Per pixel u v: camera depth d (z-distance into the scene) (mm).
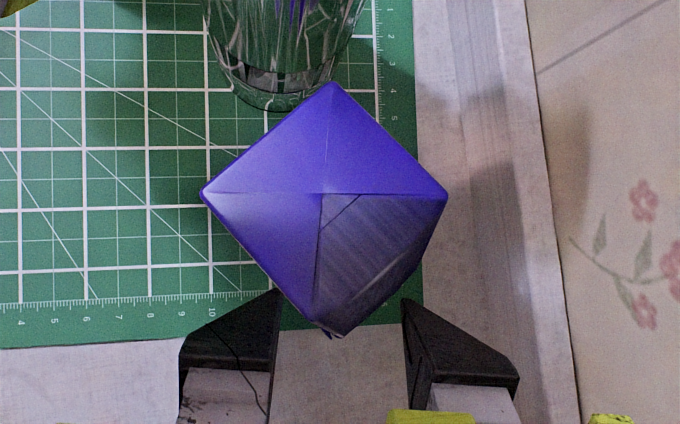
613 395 193
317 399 245
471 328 258
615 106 173
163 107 238
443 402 153
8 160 227
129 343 234
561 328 211
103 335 230
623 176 173
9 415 225
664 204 157
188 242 237
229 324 173
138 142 236
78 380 230
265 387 150
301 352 245
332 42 166
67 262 229
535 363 214
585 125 190
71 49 233
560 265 218
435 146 259
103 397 231
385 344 251
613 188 179
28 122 229
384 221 131
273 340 166
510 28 213
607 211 184
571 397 211
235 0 133
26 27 231
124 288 232
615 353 189
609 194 181
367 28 254
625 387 185
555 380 210
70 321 228
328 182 133
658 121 155
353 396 247
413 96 256
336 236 130
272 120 245
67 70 232
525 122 213
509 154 214
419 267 253
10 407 225
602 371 198
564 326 211
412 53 257
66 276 229
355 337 249
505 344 240
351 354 248
